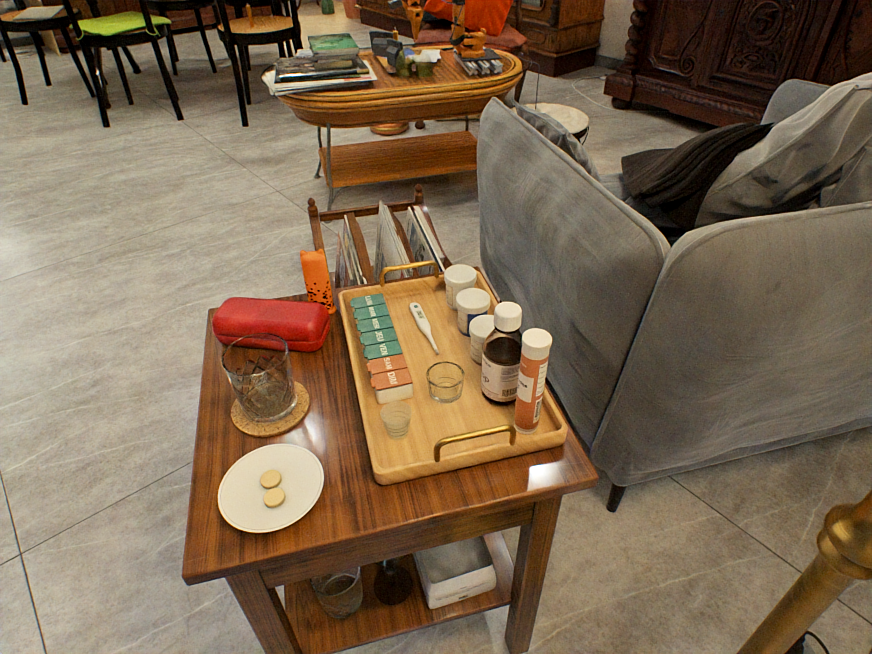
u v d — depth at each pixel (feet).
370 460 2.177
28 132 10.103
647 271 2.675
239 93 9.861
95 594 3.600
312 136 9.723
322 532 1.944
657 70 10.011
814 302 2.529
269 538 1.929
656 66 9.965
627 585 3.588
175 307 5.963
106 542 3.879
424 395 2.418
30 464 4.404
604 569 3.672
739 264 2.399
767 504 4.023
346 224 4.621
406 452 2.183
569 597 3.536
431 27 9.521
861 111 2.779
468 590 2.931
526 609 2.904
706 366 2.722
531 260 3.749
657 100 9.871
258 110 10.825
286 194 7.999
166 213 7.612
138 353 5.401
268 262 6.618
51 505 4.114
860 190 2.983
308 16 17.693
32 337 5.615
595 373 3.281
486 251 4.780
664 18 9.539
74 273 6.504
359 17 17.289
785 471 4.238
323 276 2.742
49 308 5.986
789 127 2.990
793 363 2.813
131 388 5.035
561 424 2.187
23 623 3.468
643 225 2.703
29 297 6.148
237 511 1.963
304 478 2.075
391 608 2.957
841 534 1.057
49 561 3.778
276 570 2.126
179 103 11.232
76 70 13.253
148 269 6.544
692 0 9.070
